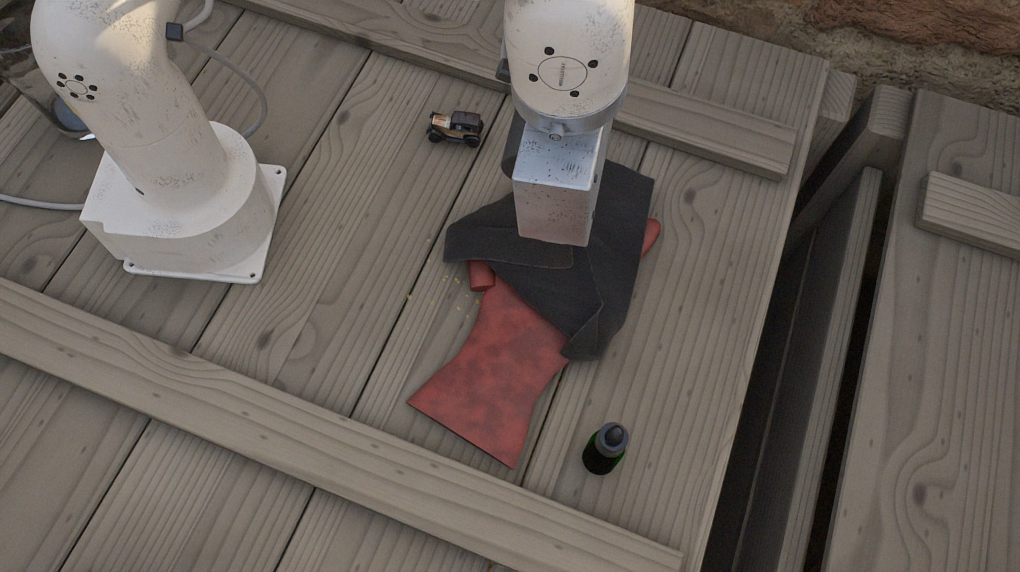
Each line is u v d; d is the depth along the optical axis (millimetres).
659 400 657
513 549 586
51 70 480
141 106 519
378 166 756
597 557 585
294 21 827
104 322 661
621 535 592
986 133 785
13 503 612
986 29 828
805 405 757
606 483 626
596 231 710
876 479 631
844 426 974
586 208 518
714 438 644
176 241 638
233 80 799
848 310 776
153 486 620
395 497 601
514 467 626
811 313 853
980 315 697
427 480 607
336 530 607
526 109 489
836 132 831
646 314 692
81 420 642
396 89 798
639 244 706
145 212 642
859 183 851
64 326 659
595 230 710
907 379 669
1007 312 699
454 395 646
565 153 509
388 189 745
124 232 634
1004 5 799
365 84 800
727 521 885
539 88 457
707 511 618
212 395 635
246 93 792
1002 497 627
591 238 706
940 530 615
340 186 745
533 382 652
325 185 746
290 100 789
